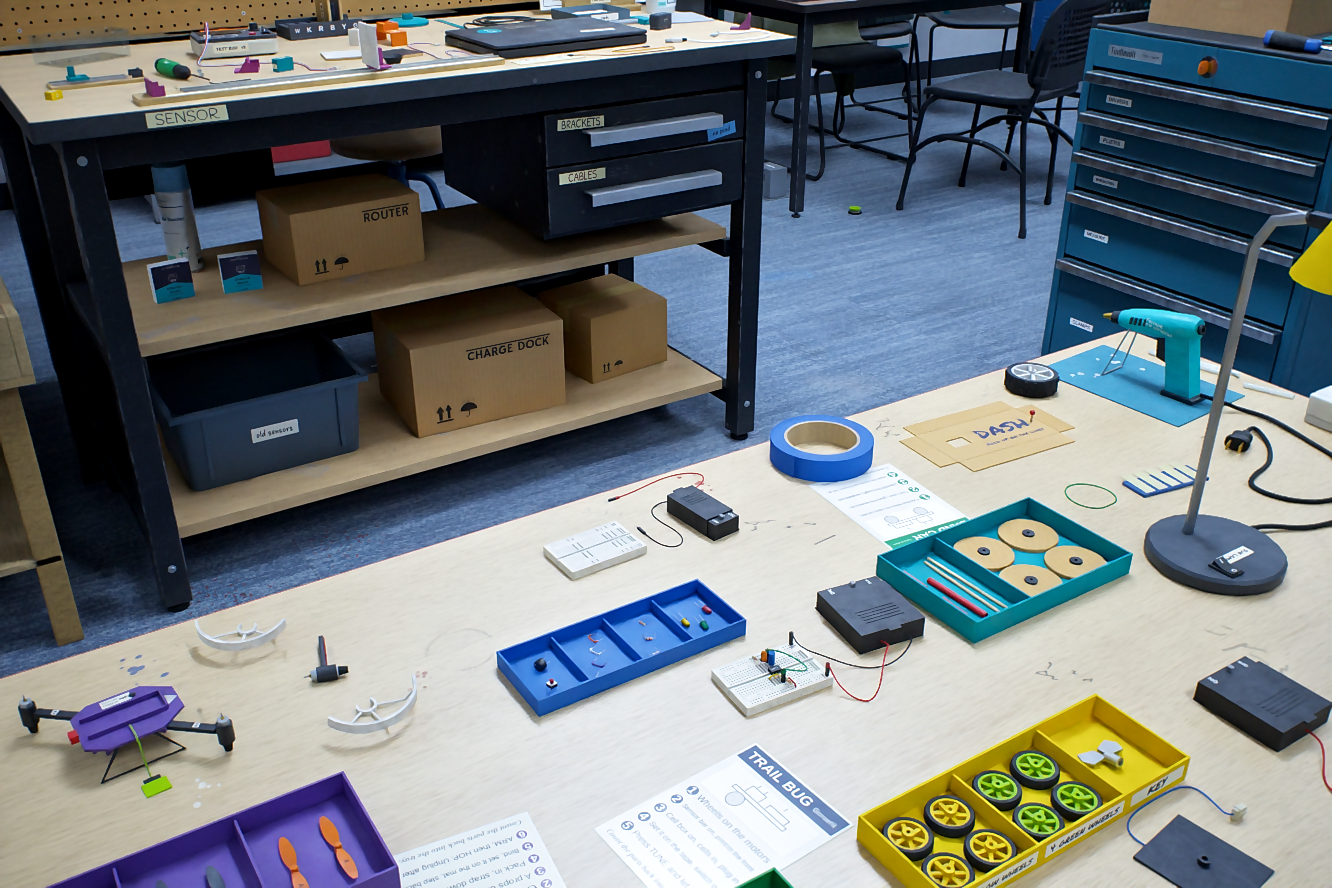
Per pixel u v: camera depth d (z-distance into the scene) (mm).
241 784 879
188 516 2234
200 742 919
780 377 3122
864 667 996
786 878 799
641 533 1186
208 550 2390
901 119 5805
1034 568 1116
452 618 1061
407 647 1024
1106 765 889
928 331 3400
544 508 2531
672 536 1181
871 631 1010
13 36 2242
